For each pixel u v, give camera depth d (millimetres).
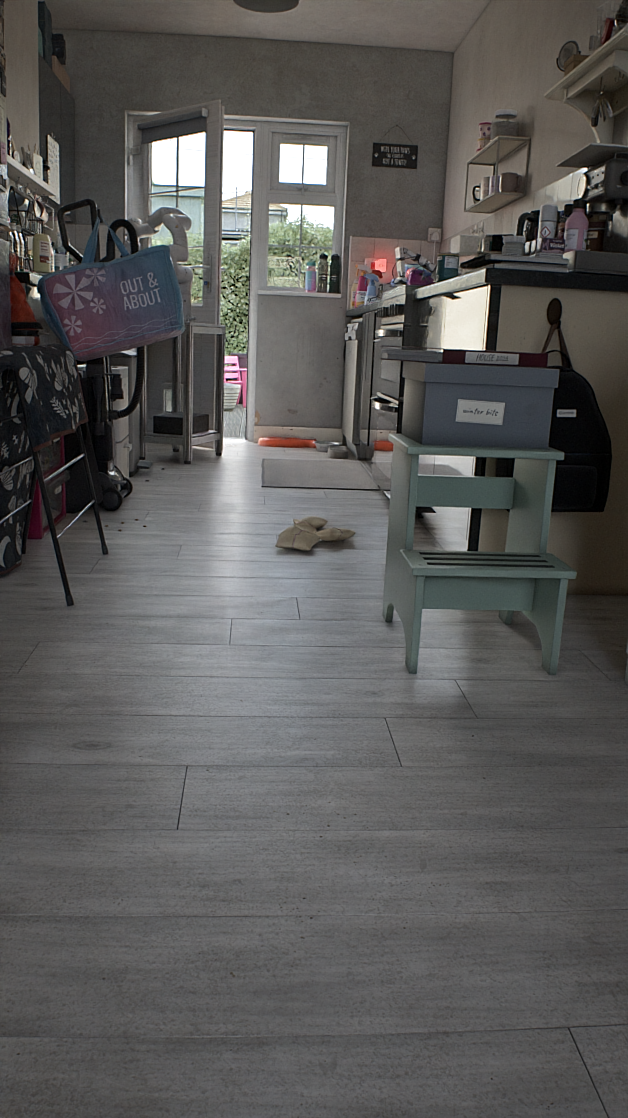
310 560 2736
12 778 1325
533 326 2260
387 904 1064
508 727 1585
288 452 5340
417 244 5483
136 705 1613
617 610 2339
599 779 1401
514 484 2125
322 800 1305
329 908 1052
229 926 1011
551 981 938
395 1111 765
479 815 1279
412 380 1970
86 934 984
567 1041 853
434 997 910
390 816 1268
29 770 1353
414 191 5403
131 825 1214
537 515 1948
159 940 981
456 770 1415
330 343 5611
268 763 1414
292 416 5720
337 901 1067
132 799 1283
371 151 5322
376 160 5331
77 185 5259
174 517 3296
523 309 2246
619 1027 872
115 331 3119
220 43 5099
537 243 2278
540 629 1910
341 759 1438
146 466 4218
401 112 5272
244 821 1239
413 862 1155
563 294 2243
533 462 1983
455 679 1806
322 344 5609
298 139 5379
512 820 1269
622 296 2254
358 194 5386
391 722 1587
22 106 3882
